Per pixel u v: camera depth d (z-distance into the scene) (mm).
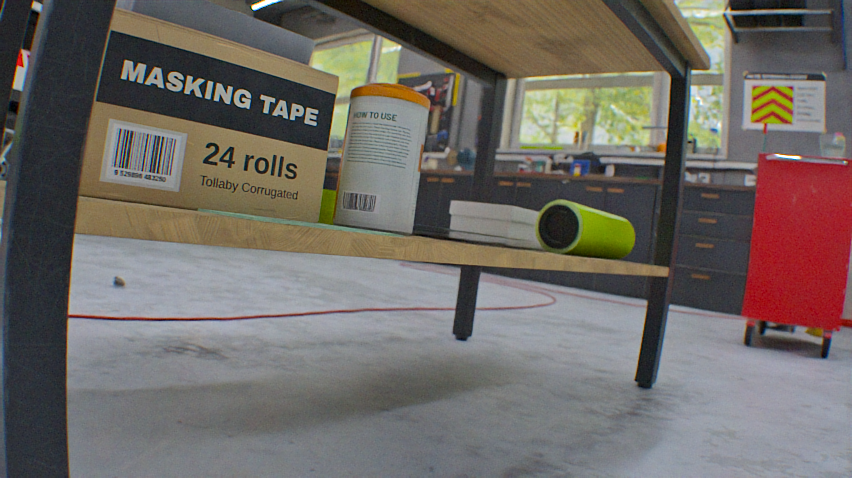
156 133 463
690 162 4538
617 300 3810
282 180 566
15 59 680
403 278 3445
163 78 462
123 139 441
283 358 1145
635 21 990
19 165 279
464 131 6261
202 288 1890
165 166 473
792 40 3966
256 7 7737
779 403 1172
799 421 1016
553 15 1151
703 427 968
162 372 897
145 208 350
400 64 6949
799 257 2022
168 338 1132
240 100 522
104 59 419
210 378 920
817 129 3818
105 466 523
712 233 3858
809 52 3868
